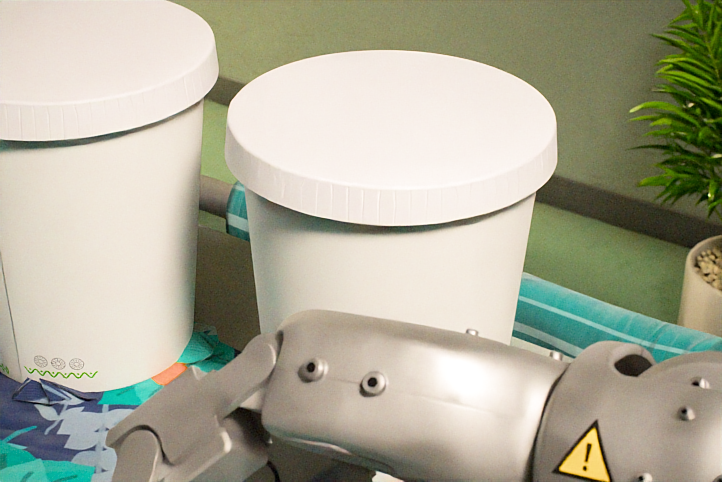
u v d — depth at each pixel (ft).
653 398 1.219
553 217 8.591
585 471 1.224
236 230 2.685
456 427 1.289
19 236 1.981
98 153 1.916
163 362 2.159
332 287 1.775
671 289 7.933
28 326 2.065
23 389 2.106
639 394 1.228
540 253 8.241
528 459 1.278
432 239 1.727
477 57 8.595
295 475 1.552
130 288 2.048
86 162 1.917
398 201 1.677
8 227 1.978
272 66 9.495
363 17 8.936
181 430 1.406
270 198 1.735
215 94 9.844
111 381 2.118
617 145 8.310
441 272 1.757
